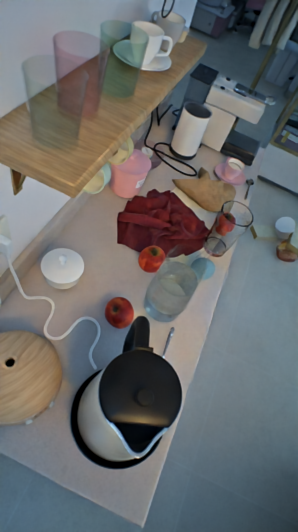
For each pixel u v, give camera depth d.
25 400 0.501
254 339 1.802
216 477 1.370
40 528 1.145
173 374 0.452
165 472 1.336
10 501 1.167
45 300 0.702
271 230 2.293
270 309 1.947
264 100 1.028
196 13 4.159
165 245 0.868
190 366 0.696
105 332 0.694
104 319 0.710
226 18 4.229
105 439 0.451
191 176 1.065
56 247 0.786
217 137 1.137
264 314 1.915
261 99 1.028
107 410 0.406
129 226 0.861
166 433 0.609
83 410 0.507
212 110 1.074
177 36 0.650
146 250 0.774
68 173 0.398
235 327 1.817
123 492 0.541
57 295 0.716
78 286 0.740
